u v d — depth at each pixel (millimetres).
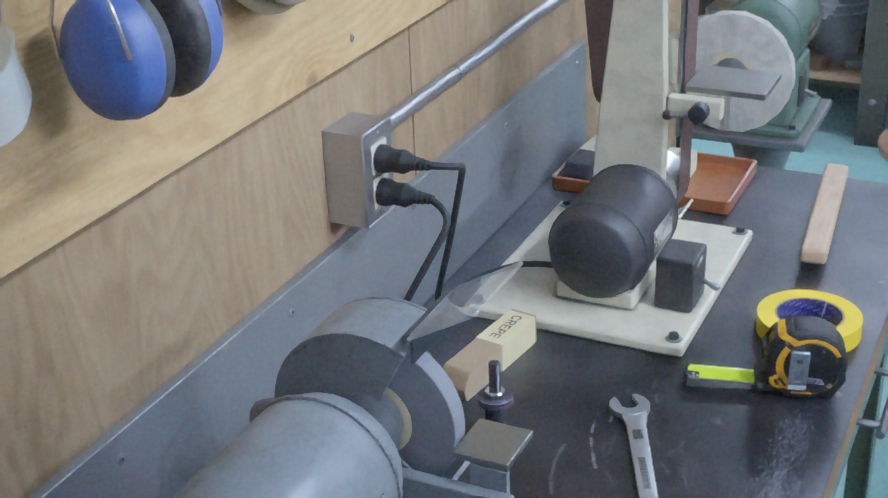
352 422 1008
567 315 1618
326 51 1349
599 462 1371
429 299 1701
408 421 1106
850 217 1872
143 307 1174
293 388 1124
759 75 1703
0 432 1033
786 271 1733
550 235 1630
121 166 1081
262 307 1342
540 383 1511
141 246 1157
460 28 1686
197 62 989
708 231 1812
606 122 1727
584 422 1438
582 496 1321
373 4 1423
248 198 1301
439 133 1680
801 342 1432
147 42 930
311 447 973
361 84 1472
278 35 1263
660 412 1450
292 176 1370
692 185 1976
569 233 1592
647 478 1331
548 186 2007
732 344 1573
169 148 1136
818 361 1438
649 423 1432
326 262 1437
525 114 1902
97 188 1058
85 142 1036
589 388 1498
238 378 1312
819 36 4545
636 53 1669
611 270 1583
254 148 1296
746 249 1794
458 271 1768
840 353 1431
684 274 1590
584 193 1646
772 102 2153
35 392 1062
